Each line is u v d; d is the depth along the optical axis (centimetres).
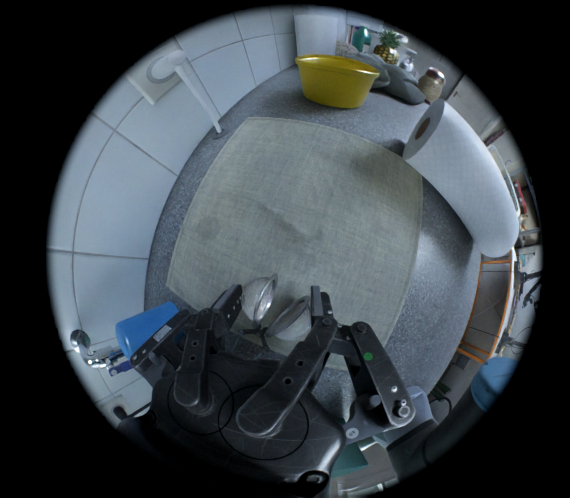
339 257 14.4
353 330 6.4
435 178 10.5
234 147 16.4
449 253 13.4
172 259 15.8
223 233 15.5
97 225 5.2
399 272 13.8
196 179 16.5
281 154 15.7
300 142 15.7
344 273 14.3
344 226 14.6
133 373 9.1
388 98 16.0
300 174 15.3
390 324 13.5
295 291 14.5
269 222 15.2
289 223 15.0
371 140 15.3
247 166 15.9
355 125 15.6
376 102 15.9
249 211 15.4
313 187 15.1
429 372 11.9
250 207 15.4
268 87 17.8
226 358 5.0
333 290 14.3
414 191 14.3
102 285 6.8
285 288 14.6
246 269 15.0
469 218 9.2
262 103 17.2
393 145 15.0
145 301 16.1
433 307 13.1
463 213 9.9
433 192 14.1
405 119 15.3
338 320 14.0
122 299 10.7
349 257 14.4
